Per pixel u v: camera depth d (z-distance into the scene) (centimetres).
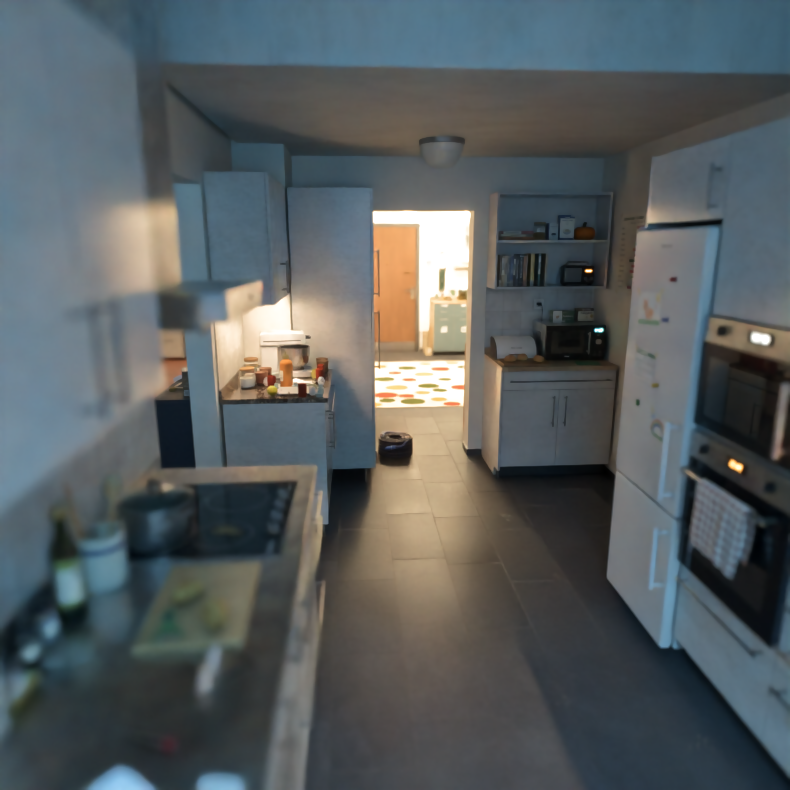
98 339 98.0
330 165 466.6
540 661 266.9
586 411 464.8
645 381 277.2
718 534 214.8
